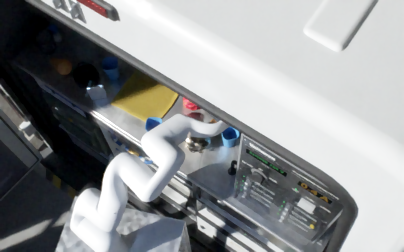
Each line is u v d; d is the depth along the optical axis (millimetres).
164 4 828
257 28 808
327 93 759
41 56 2100
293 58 784
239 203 1801
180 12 821
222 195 1815
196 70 874
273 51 789
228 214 2155
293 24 812
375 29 810
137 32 898
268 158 1351
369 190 835
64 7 1011
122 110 1979
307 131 802
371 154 742
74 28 1039
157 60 944
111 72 1969
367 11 818
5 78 2184
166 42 858
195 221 2745
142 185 1406
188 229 2719
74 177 2878
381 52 792
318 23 804
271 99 791
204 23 812
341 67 778
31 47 2122
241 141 1379
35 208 2796
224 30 806
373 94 760
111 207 1456
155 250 1849
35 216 2776
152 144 1410
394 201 811
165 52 893
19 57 2100
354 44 797
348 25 801
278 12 822
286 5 828
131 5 845
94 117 1995
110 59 1987
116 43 1003
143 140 1432
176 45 844
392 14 823
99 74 2055
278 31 806
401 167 730
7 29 2015
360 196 875
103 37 1020
